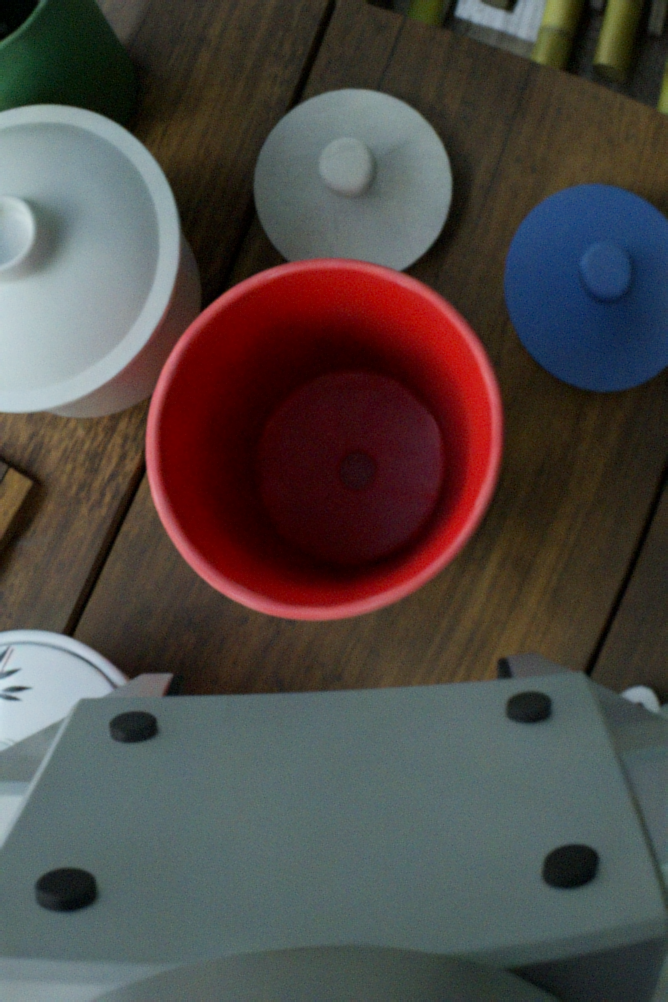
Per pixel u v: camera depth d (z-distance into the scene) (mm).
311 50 456
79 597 452
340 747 128
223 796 122
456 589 398
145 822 118
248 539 388
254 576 352
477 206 419
